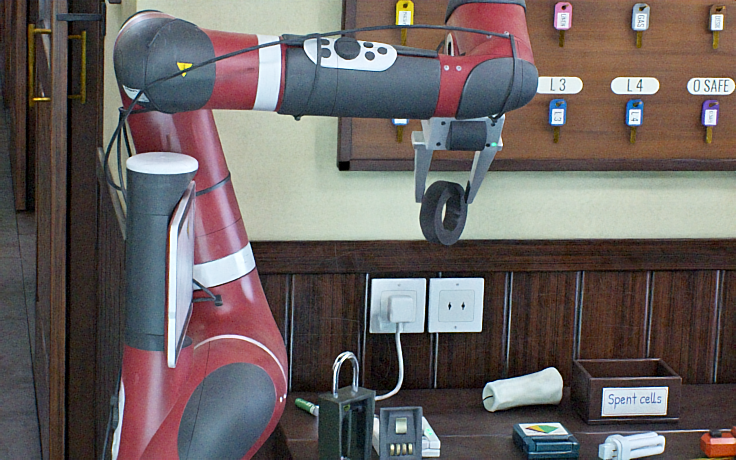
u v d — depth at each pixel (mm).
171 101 2506
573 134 3326
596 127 3330
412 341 3368
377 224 3323
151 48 2488
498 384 3261
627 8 3298
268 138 3264
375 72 2531
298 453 3057
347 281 3329
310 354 3343
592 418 3226
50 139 4862
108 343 3746
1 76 10806
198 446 2517
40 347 5527
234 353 2581
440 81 2552
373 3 3227
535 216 3364
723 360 3467
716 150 3372
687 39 3325
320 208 3301
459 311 3355
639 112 3329
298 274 3313
